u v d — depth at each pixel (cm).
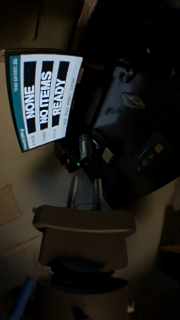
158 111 26.0
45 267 32.4
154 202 75.2
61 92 33.4
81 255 6.9
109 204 63.8
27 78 22.0
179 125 22.7
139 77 25.7
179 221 63.7
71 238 8.1
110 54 27.2
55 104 36.0
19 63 17.2
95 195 14.0
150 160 31.6
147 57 20.8
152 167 31.7
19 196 50.5
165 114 24.8
